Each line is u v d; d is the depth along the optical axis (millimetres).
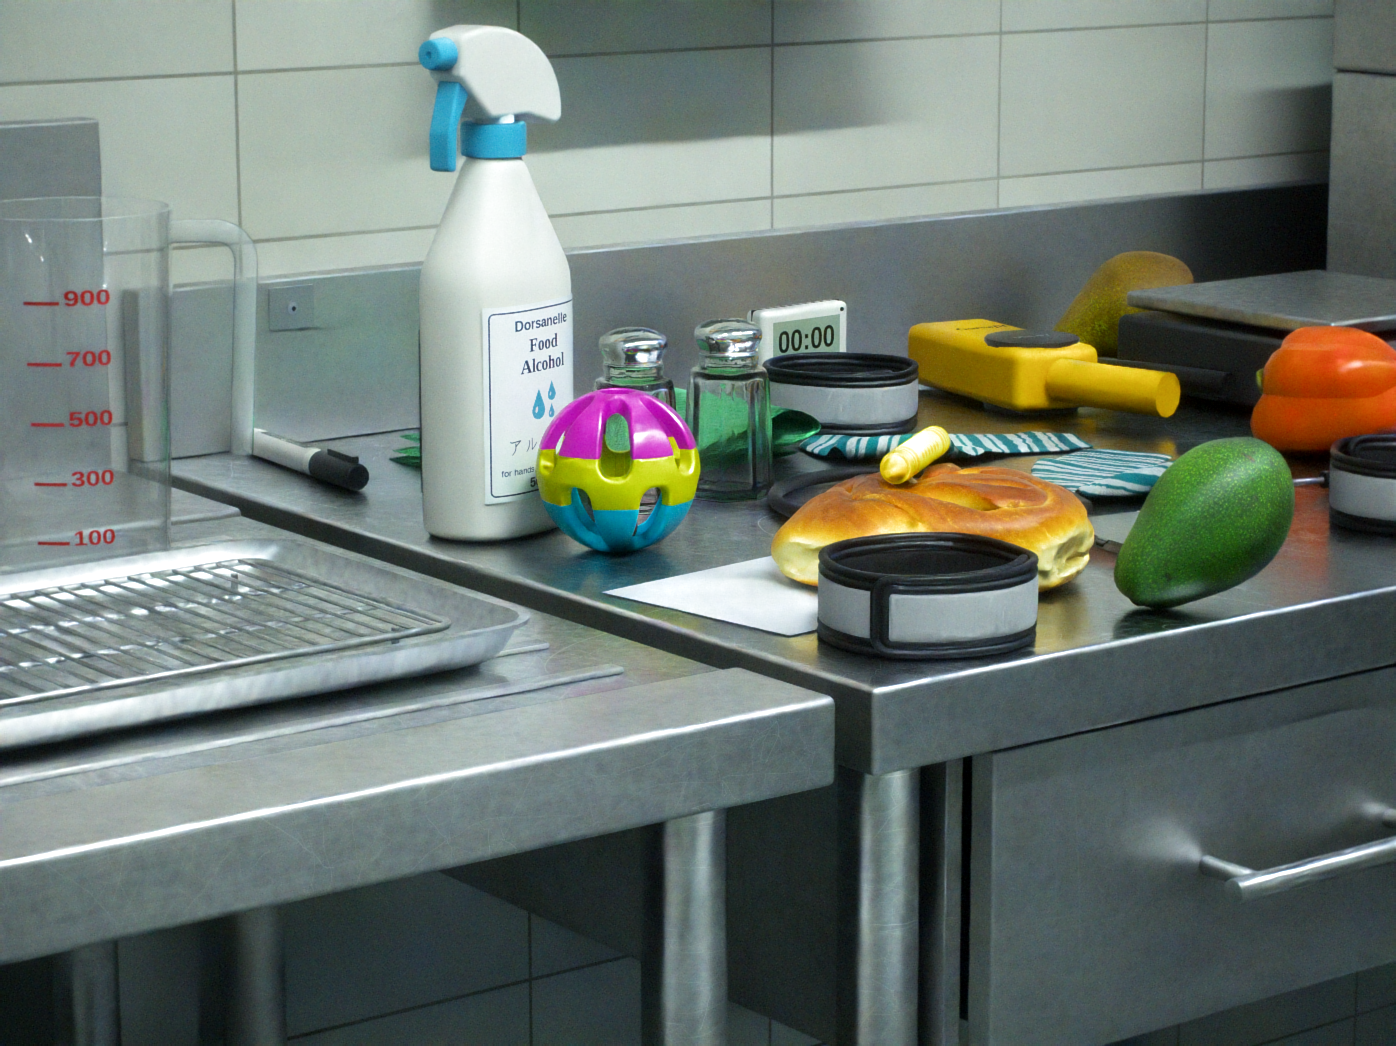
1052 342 2131
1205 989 1641
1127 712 1561
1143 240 2439
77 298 1648
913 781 1532
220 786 1319
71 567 1620
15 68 1917
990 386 2144
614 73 2165
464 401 1741
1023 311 2380
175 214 1992
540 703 1458
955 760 1542
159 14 1965
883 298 2301
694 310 2206
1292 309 2131
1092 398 2095
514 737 1389
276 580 1666
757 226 2254
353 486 1895
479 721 1413
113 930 1257
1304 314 2109
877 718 1469
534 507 1771
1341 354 1955
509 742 1381
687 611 1605
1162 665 1570
